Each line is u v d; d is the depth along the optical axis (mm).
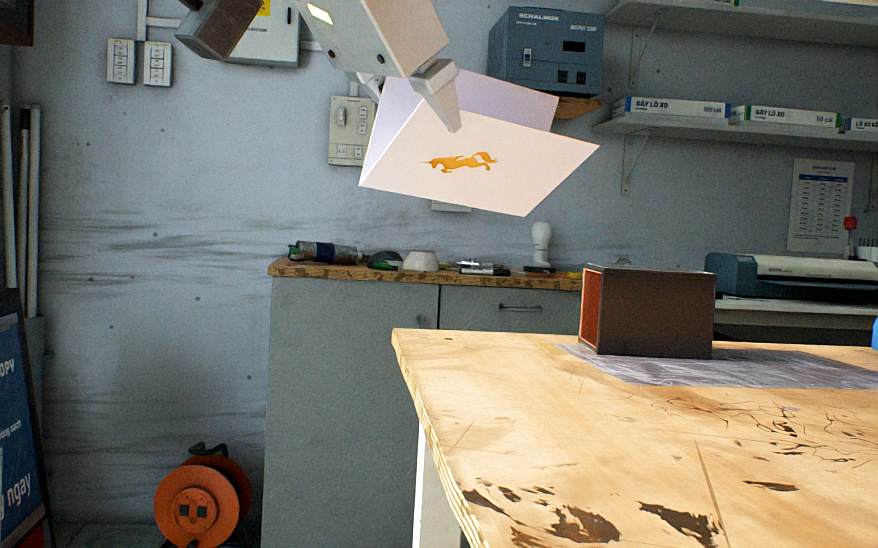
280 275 1957
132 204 2329
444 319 2037
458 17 2404
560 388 539
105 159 2311
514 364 621
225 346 2392
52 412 2345
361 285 2003
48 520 1807
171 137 2329
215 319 2382
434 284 2026
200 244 2361
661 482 350
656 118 2318
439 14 2396
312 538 2036
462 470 350
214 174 2351
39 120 2262
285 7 2251
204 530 2131
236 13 459
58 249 2314
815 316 1950
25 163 2255
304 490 2024
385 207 2419
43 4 2260
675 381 589
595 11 2453
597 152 2486
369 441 2035
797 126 2368
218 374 2396
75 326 2335
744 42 2518
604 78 2472
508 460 369
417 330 776
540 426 434
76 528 2339
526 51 2087
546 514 303
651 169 2512
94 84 2292
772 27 2396
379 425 2035
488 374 574
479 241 2462
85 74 2287
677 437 428
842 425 478
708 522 304
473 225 2456
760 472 373
